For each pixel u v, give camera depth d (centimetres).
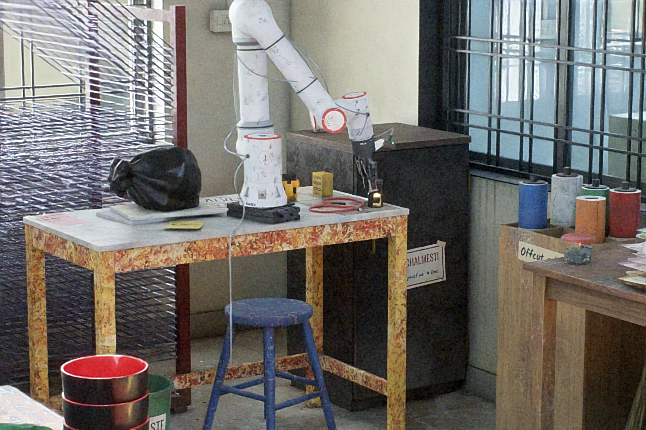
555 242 509.3
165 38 653.2
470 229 595.2
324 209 529.2
